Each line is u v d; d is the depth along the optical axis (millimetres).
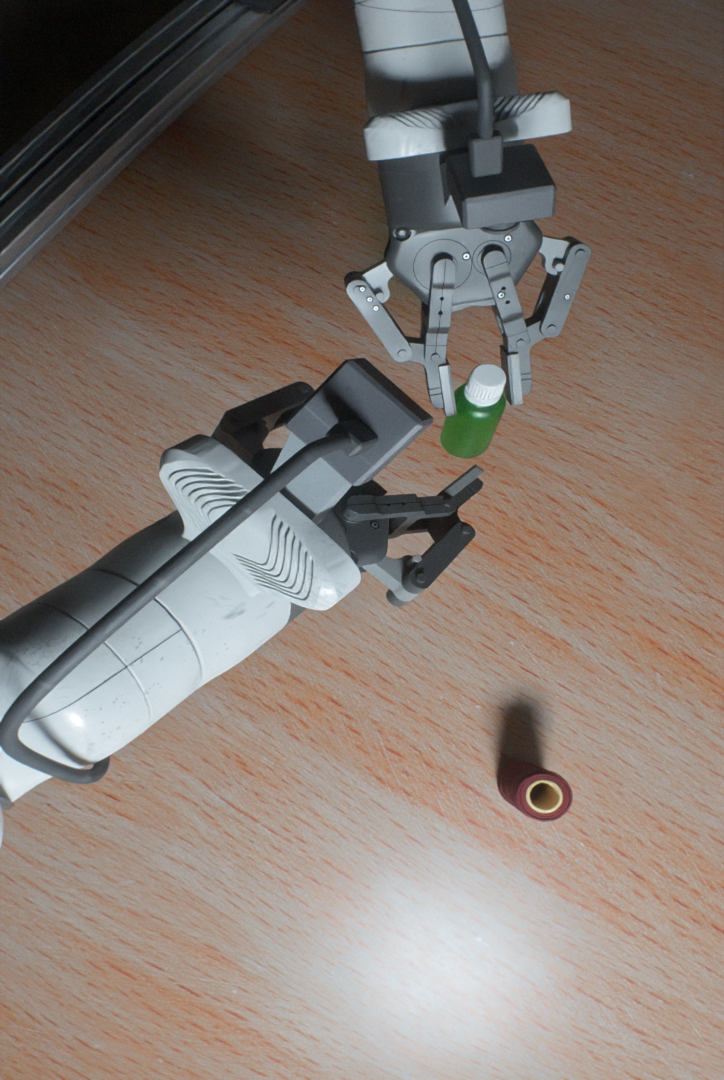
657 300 835
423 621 750
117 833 702
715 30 931
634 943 683
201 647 330
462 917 688
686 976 676
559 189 867
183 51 861
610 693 736
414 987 673
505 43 406
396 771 717
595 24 928
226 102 891
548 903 692
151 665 313
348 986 673
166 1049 656
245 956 678
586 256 475
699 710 733
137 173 866
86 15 1822
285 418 461
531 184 334
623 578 762
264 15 880
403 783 715
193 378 808
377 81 412
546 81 903
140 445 790
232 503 317
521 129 379
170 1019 663
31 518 771
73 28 1811
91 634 233
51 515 772
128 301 828
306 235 850
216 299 830
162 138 878
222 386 807
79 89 847
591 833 706
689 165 877
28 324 821
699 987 673
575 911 690
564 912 690
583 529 774
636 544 771
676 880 697
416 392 807
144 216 853
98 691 298
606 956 681
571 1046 661
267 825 705
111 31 1807
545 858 701
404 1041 662
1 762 315
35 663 293
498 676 738
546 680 738
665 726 729
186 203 858
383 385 288
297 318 826
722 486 786
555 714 731
